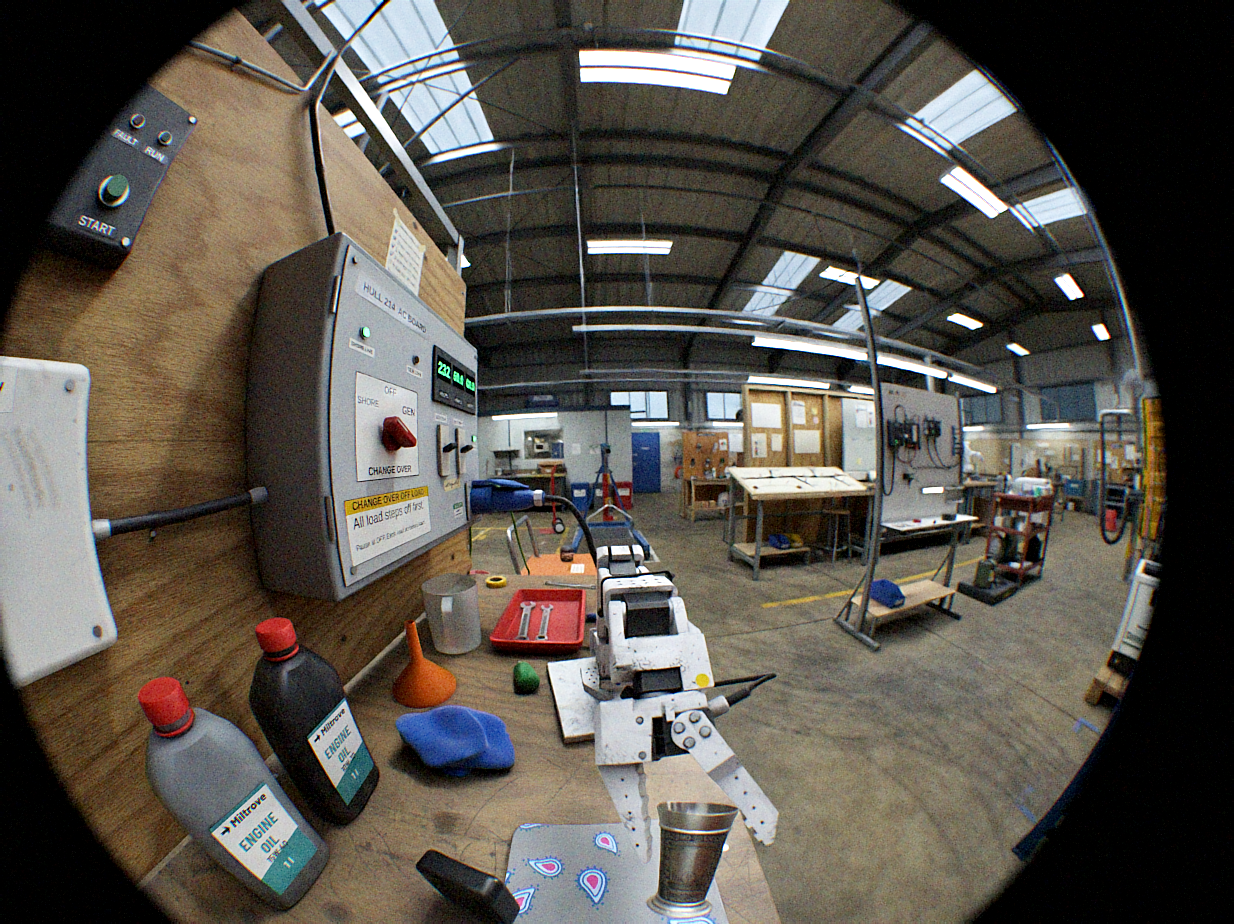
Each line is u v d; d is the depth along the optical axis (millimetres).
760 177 3498
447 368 558
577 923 120
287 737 171
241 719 208
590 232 5344
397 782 266
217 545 234
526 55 1566
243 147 137
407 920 102
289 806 135
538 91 2278
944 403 1421
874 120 1466
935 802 384
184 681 154
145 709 68
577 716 397
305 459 271
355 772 227
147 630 130
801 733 1016
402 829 203
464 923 112
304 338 259
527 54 1556
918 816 379
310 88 1218
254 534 285
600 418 8003
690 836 96
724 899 124
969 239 2588
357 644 462
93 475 91
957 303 4658
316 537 278
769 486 3033
